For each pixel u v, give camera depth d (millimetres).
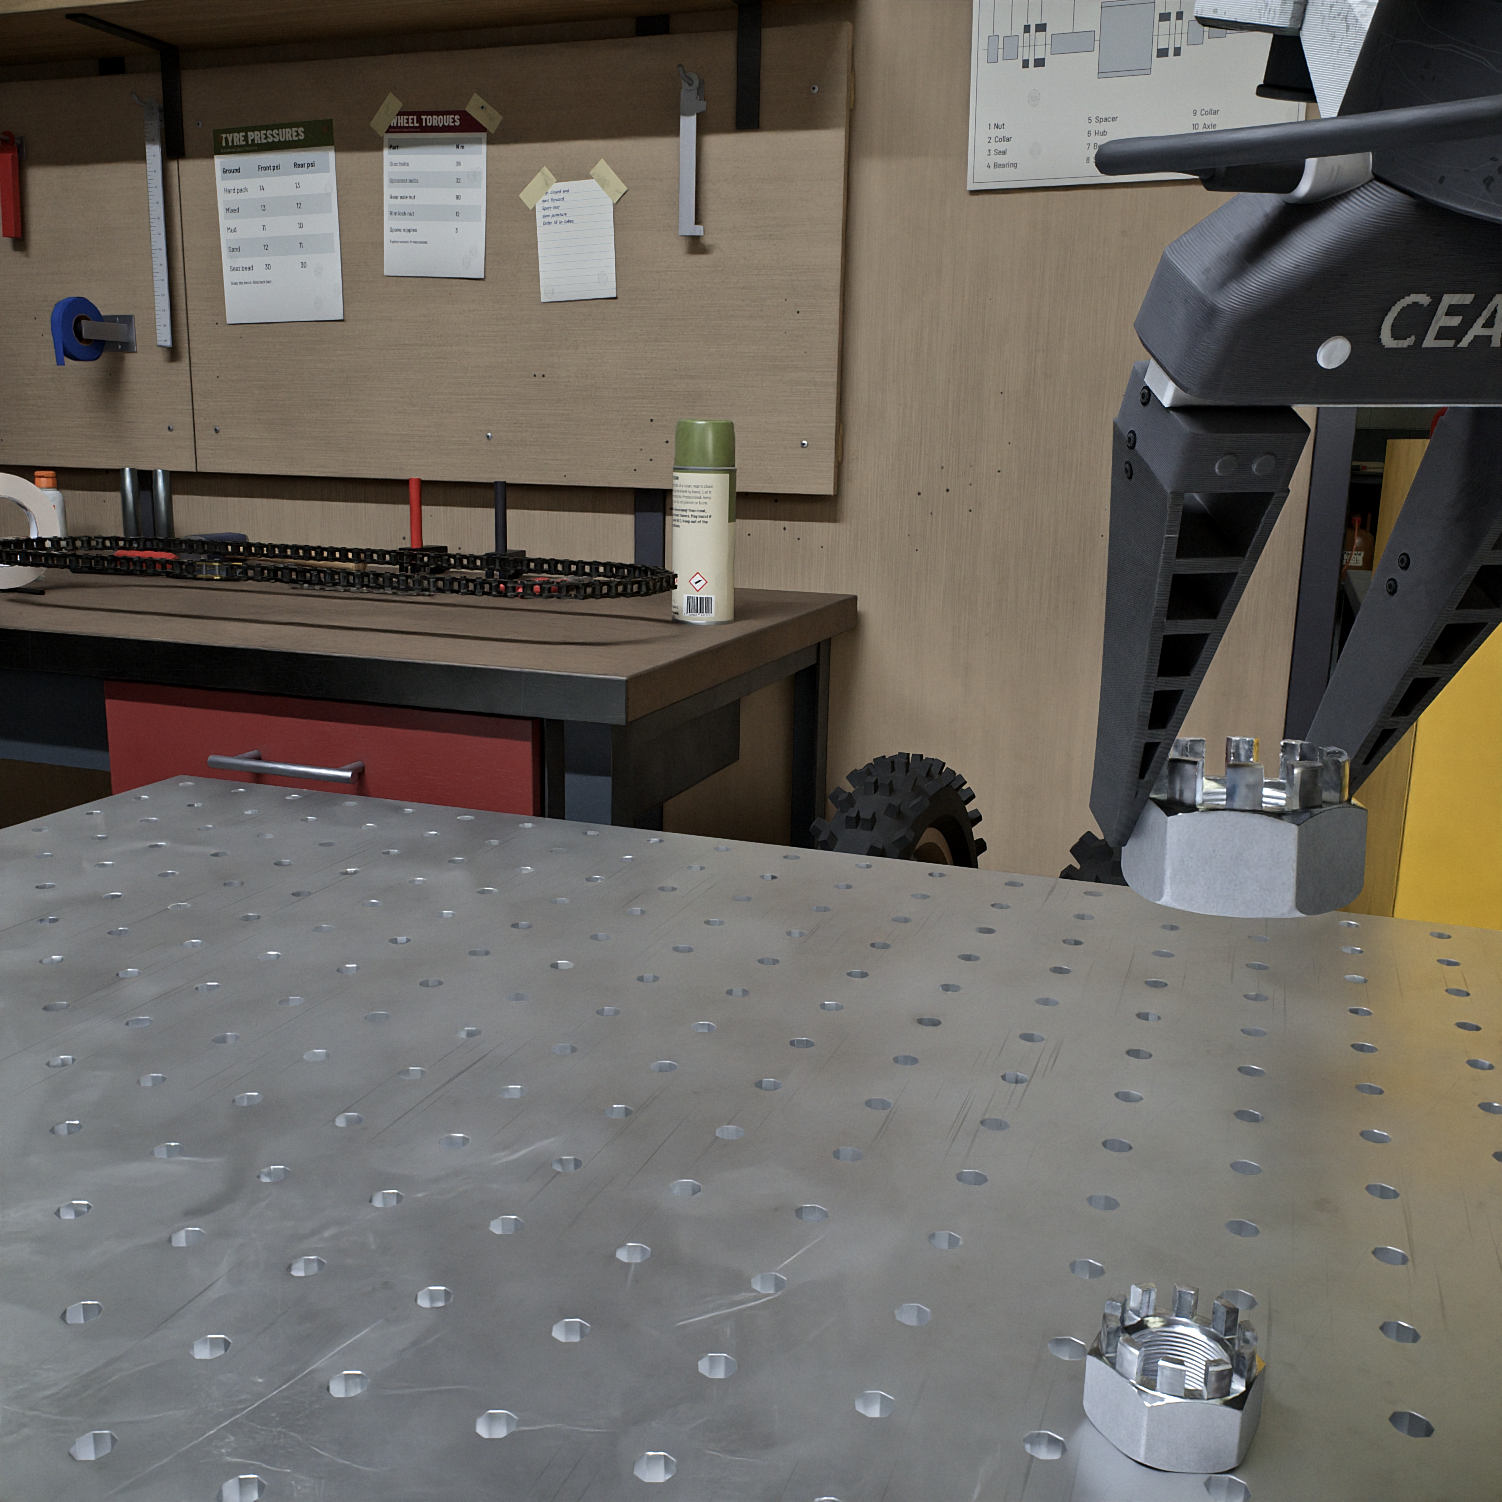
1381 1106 658
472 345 1911
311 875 958
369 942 838
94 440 2146
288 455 2039
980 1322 492
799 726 1868
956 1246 546
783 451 1798
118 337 2069
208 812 1106
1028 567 1765
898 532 1810
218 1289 502
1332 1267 529
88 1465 416
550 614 1568
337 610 1563
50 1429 431
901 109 1708
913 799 1422
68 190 2074
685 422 1475
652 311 1819
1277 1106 656
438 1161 592
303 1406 443
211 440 2077
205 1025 719
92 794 2335
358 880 950
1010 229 1694
